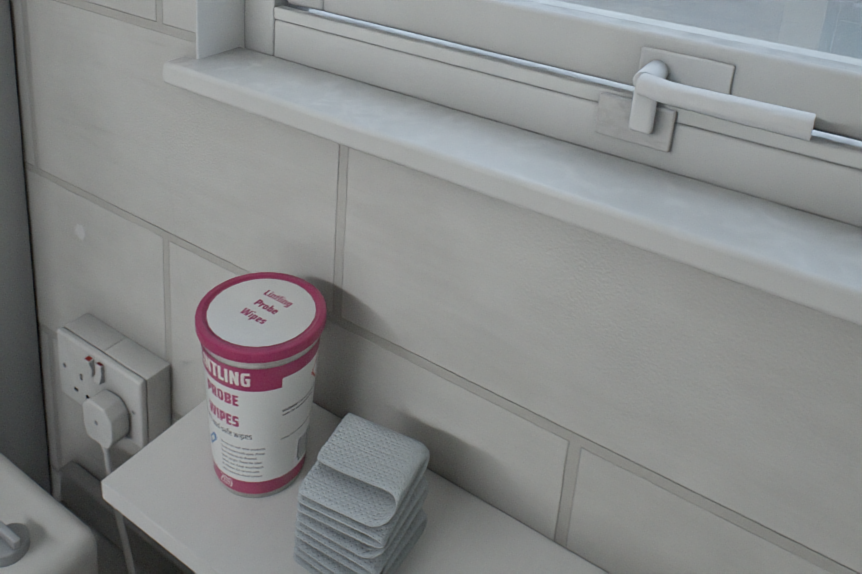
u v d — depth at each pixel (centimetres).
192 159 74.5
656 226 47.4
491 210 56.7
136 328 86.0
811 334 45.9
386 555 53.8
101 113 81.3
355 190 63.7
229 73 68.3
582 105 57.5
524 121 60.5
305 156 66.1
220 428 59.8
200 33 71.1
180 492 61.6
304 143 65.8
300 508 54.6
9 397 96.3
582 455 56.6
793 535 49.0
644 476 54.1
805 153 49.7
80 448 98.7
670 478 53.0
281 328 59.0
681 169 54.4
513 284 56.9
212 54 72.9
